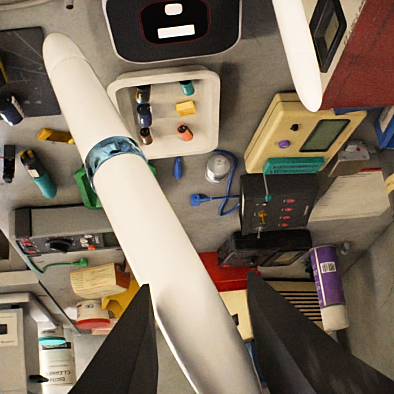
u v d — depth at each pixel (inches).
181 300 5.56
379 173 35.81
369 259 51.52
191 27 19.07
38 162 28.42
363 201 39.97
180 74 22.76
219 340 5.25
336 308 46.14
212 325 5.35
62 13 19.84
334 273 47.28
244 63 23.94
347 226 44.79
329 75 15.79
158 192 6.70
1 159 28.84
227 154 31.01
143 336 4.60
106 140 7.22
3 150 28.04
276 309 4.80
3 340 52.53
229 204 37.79
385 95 16.36
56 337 62.49
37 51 21.38
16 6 18.88
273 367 4.78
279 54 23.61
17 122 24.15
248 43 22.73
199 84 24.80
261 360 5.19
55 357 65.37
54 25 20.36
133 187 6.64
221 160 30.36
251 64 24.06
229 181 34.20
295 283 57.13
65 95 8.20
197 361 5.19
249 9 20.86
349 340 58.67
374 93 16.20
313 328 4.47
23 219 33.72
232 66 24.04
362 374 3.85
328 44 16.16
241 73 24.58
